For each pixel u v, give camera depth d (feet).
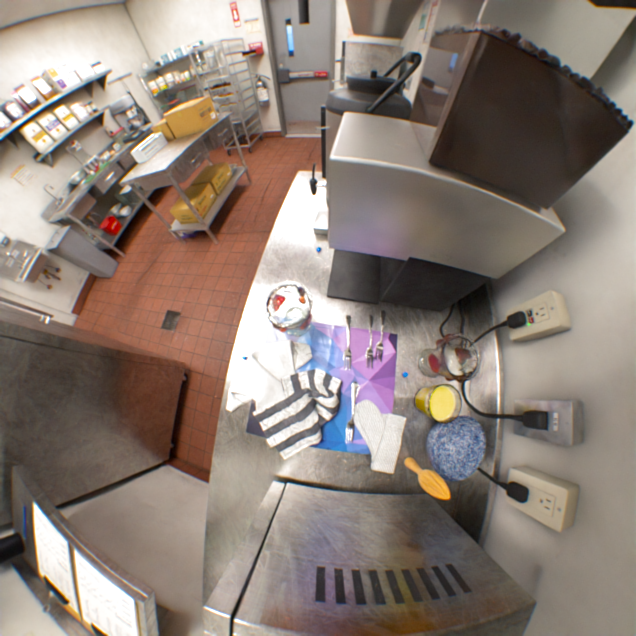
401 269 1.113
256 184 6.637
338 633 0.212
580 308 0.567
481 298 1.369
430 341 1.500
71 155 2.891
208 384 4.211
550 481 0.475
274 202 6.168
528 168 0.361
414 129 0.590
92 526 1.005
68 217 3.375
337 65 4.624
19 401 0.760
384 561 0.506
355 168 0.538
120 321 4.810
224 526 1.030
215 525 1.027
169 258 5.531
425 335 1.518
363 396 1.368
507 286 1.141
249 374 1.354
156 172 2.786
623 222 0.300
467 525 0.852
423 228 0.730
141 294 5.108
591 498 0.287
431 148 0.456
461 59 0.203
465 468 0.972
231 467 1.204
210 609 0.224
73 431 1.353
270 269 1.743
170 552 1.278
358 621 0.250
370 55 2.905
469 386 1.365
